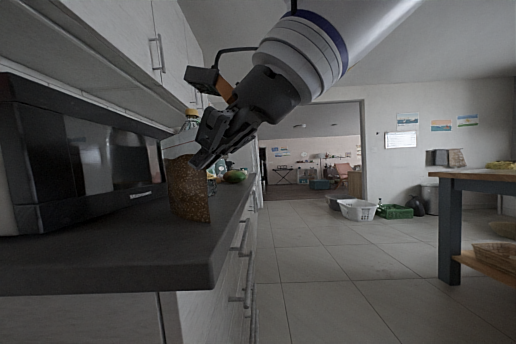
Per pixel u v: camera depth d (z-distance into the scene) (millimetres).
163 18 668
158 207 347
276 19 1148
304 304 873
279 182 6569
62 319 154
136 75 544
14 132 179
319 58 146
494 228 1515
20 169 183
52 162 205
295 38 140
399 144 2255
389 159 2288
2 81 175
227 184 757
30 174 185
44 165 197
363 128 2299
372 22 141
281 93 168
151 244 172
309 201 3260
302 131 5118
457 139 2246
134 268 138
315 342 685
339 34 139
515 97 2167
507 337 668
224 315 293
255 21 1155
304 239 1626
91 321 153
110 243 179
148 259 143
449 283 949
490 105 2200
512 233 1399
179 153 252
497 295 869
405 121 2234
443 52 1601
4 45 395
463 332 695
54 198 204
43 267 140
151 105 796
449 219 920
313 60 146
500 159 2258
